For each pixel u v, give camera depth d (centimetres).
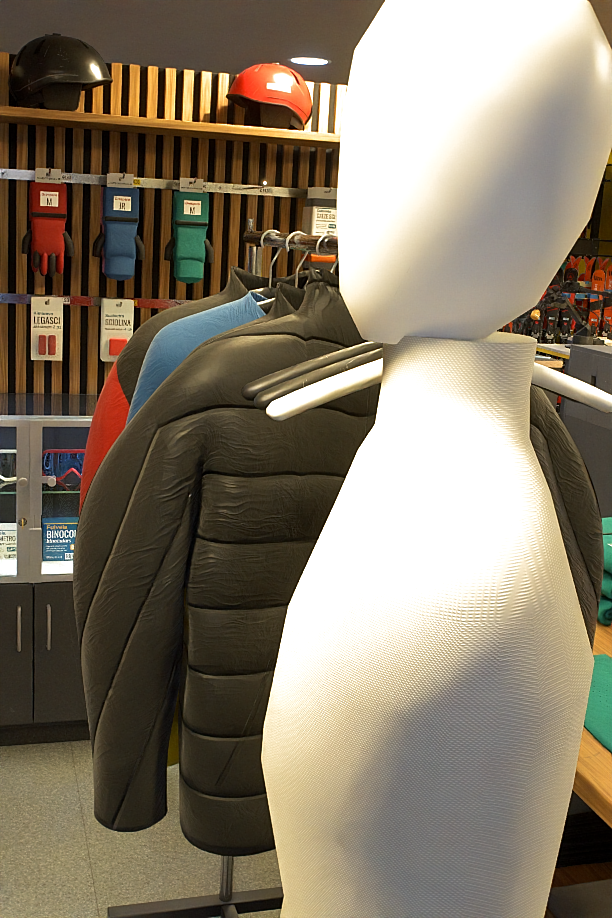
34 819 281.7
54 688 315.0
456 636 61.8
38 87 299.7
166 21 452.6
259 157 344.2
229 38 485.6
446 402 73.6
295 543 139.5
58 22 468.9
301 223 352.4
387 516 68.0
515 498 68.9
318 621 70.8
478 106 67.5
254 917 247.1
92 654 137.7
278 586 139.2
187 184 323.6
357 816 68.8
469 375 73.3
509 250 70.6
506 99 67.4
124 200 316.5
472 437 73.4
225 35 478.4
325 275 140.0
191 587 136.5
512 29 67.2
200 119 336.4
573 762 73.0
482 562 64.0
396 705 64.5
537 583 65.2
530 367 75.6
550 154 68.6
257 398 117.3
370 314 74.5
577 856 216.8
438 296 71.7
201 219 324.0
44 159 326.2
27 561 304.7
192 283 349.0
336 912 72.7
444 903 69.9
